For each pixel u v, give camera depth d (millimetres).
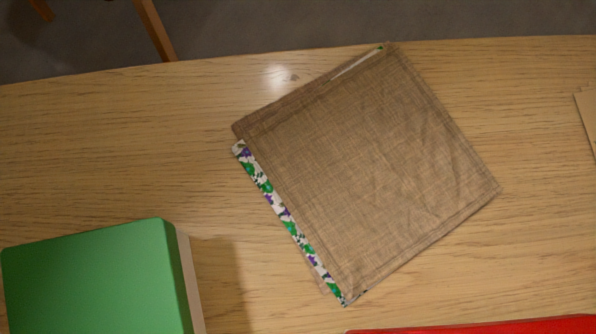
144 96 461
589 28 1435
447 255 426
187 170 445
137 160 448
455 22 1439
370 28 1436
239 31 1439
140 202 439
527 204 434
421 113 450
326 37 1431
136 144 451
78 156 449
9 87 466
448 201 433
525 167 442
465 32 1431
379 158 442
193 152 449
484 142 447
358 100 454
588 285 417
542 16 1443
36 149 451
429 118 449
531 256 424
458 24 1437
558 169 441
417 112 451
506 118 452
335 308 417
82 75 467
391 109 451
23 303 333
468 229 430
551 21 1440
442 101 456
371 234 427
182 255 391
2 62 1434
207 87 462
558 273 420
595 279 418
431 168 439
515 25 1436
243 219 435
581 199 434
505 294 417
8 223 436
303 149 444
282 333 413
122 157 448
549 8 1450
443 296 418
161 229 344
